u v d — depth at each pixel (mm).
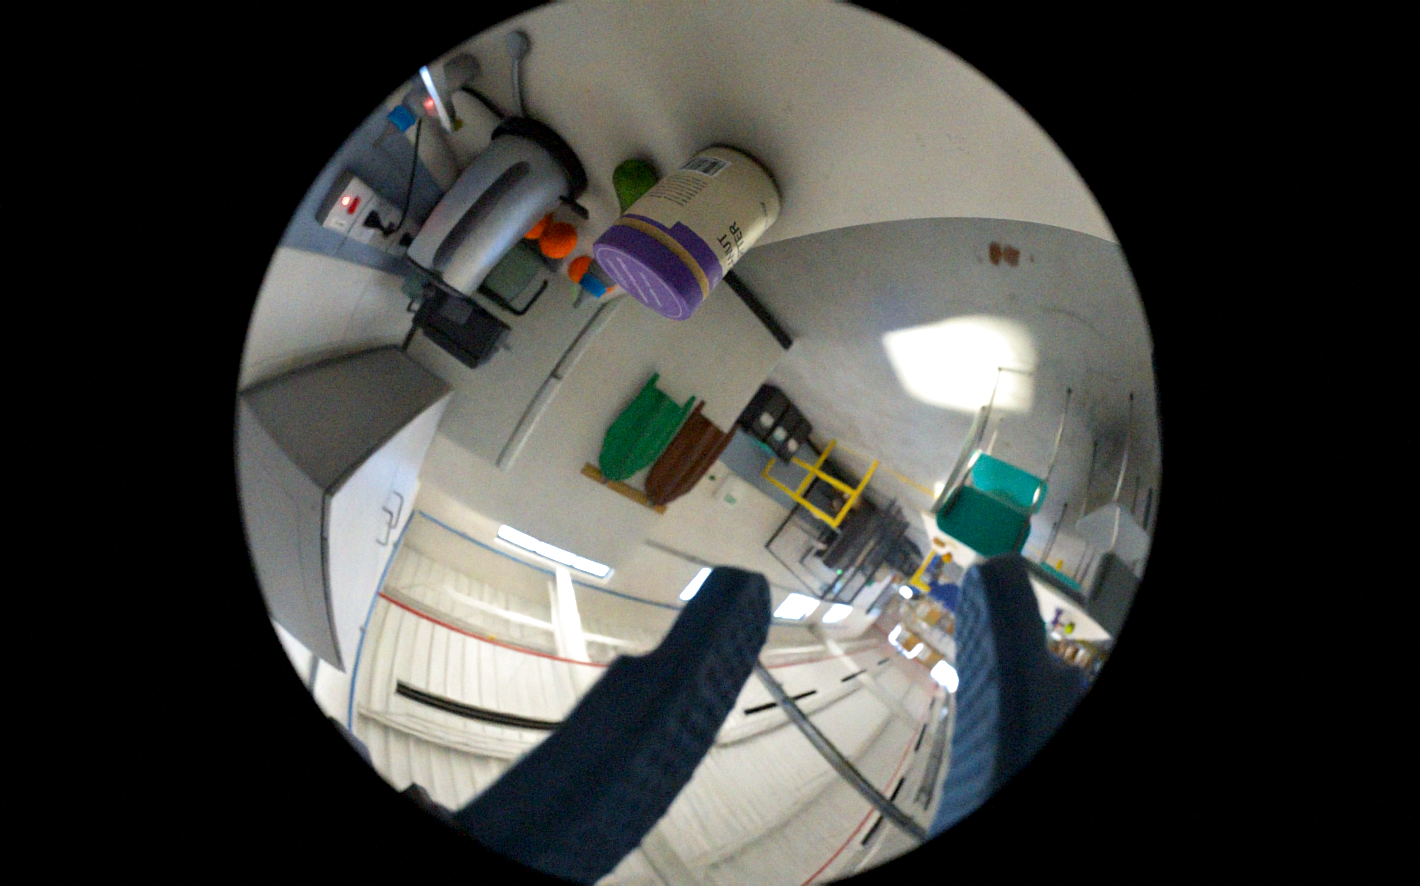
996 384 950
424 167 266
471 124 189
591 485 2100
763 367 2406
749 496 4985
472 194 199
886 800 1246
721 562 5263
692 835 1254
